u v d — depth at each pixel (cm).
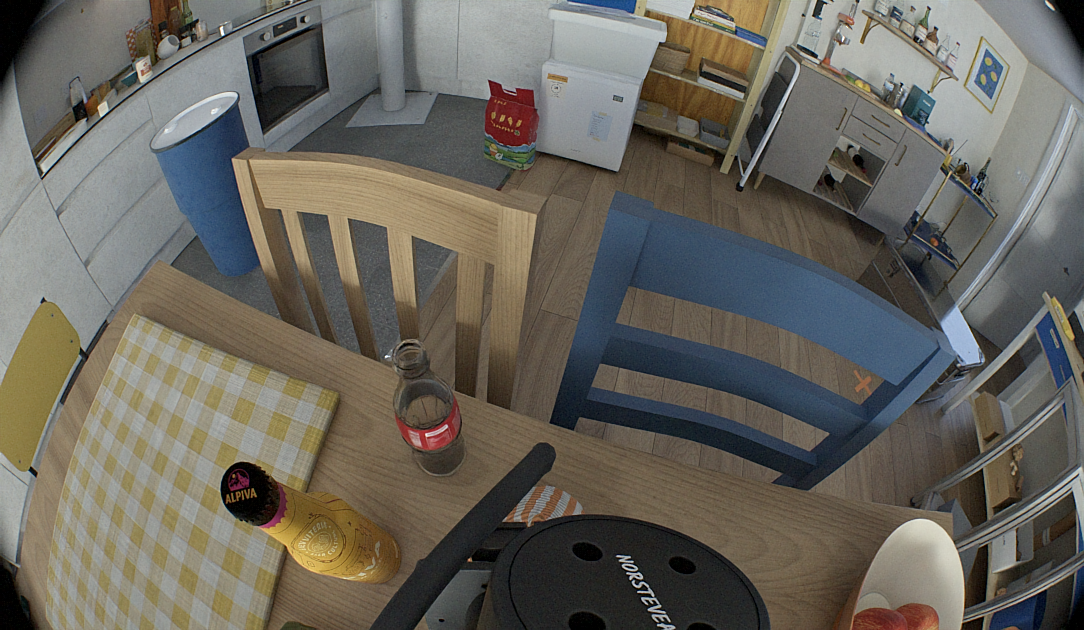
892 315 29.5
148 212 111.4
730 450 50.9
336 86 209.5
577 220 181.1
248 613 23.1
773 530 35.9
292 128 196.5
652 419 49.8
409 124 224.9
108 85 73.7
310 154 38.5
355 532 21.0
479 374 129.3
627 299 155.8
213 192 106.0
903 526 26.9
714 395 134.1
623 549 8.4
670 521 36.3
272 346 42.3
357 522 21.8
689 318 153.9
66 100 57.0
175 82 97.5
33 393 27.2
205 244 122.5
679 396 132.5
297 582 27.7
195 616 20.8
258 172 39.2
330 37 181.4
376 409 39.9
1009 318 162.6
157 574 21.7
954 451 125.1
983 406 112.8
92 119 66.9
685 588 7.2
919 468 119.6
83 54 53.2
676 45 201.5
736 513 37.1
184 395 34.6
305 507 17.0
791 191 235.6
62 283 68.8
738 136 210.0
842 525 36.1
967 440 129.2
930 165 154.7
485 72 231.2
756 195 221.7
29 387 26.1
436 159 201.3
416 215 40.1
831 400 39.0
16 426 20.3
